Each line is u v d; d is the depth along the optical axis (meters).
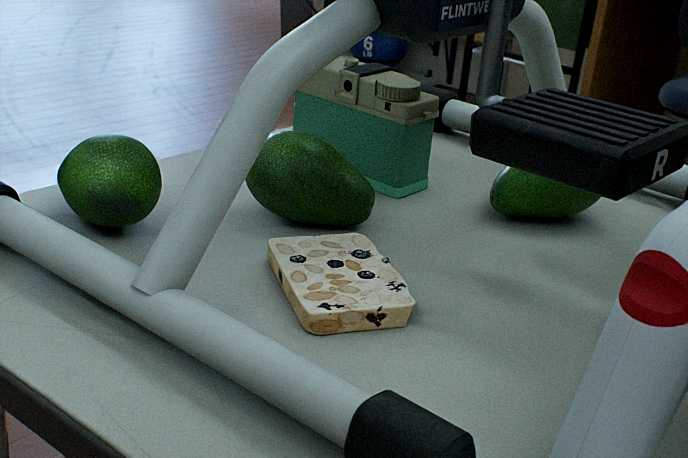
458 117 0.799
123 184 0.541
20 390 0.426
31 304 0.488
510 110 0.502
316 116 0.696
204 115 3.239
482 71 0.536
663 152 0.485
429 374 0.456
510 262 0.583
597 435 0.361
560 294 0.548
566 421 0.377
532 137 0.485
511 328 0.506
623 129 0.487
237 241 0.579
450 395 0.441
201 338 0.426
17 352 0.446
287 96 0.471
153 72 3.692
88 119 3.089
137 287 0.452
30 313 0.480
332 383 0.389
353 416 0.370
